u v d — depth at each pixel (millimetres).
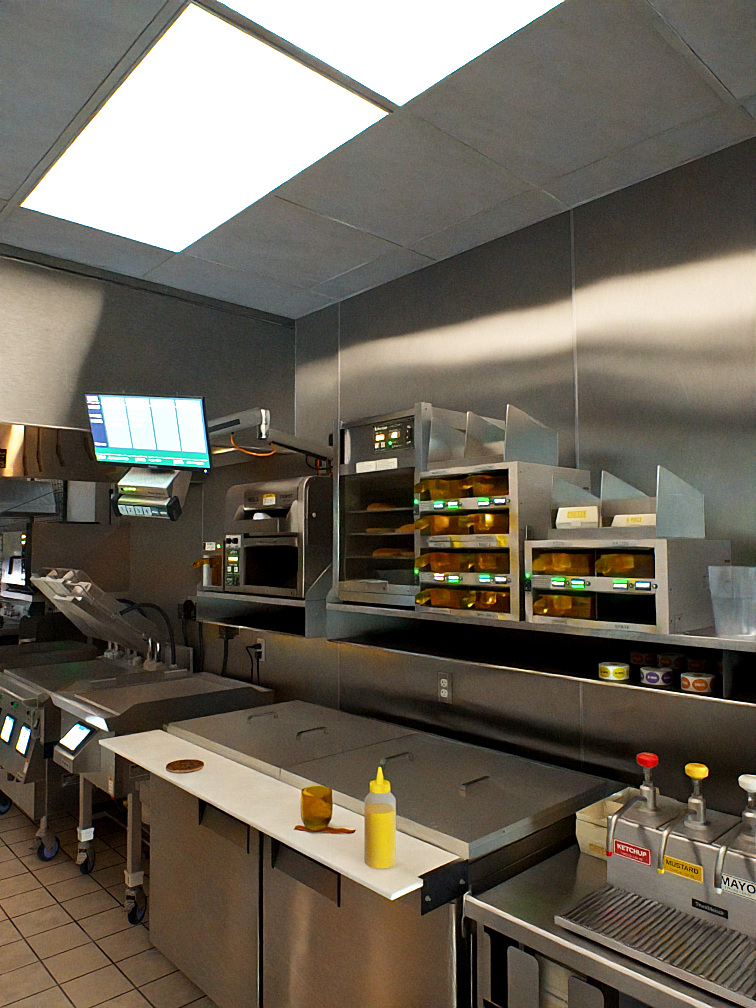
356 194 2267
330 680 3201
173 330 3053
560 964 1361
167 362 3028
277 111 1813
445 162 2076
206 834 2291
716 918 1337
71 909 3060
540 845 1727
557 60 1631
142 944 2791
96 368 2817
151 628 4019
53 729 3507
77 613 3902
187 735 2501
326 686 3221
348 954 1756
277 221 2455
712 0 1440
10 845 3718
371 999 1688
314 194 2266
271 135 1921
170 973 2600
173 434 2493
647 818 1485
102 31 1529
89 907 3079
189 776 2106
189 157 2027
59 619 5255
